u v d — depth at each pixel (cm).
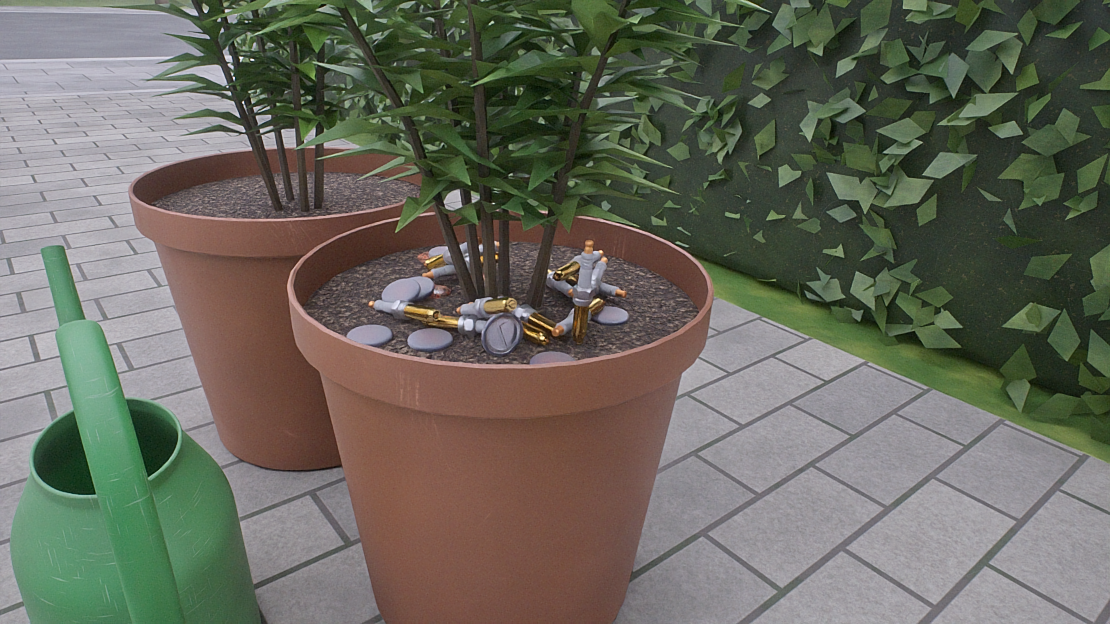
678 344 46.4
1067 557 72.9
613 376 43.4
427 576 52.6
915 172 109.6
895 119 110.1
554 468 46.8
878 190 114.8
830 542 73.5
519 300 57.9
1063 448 91.2
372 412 46.5
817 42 112.1
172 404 91.9
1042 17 91.5
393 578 55.4
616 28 41.9
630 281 62.7
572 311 52.6
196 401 92.8
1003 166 99.9
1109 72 88.1
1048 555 73.1
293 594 64.4
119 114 274.6
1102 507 80.6
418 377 41.9
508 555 50.3
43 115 266.4
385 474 49.0
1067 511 79.7
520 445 45.1
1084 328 96.8
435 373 41.4
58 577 45.1
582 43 46.8
